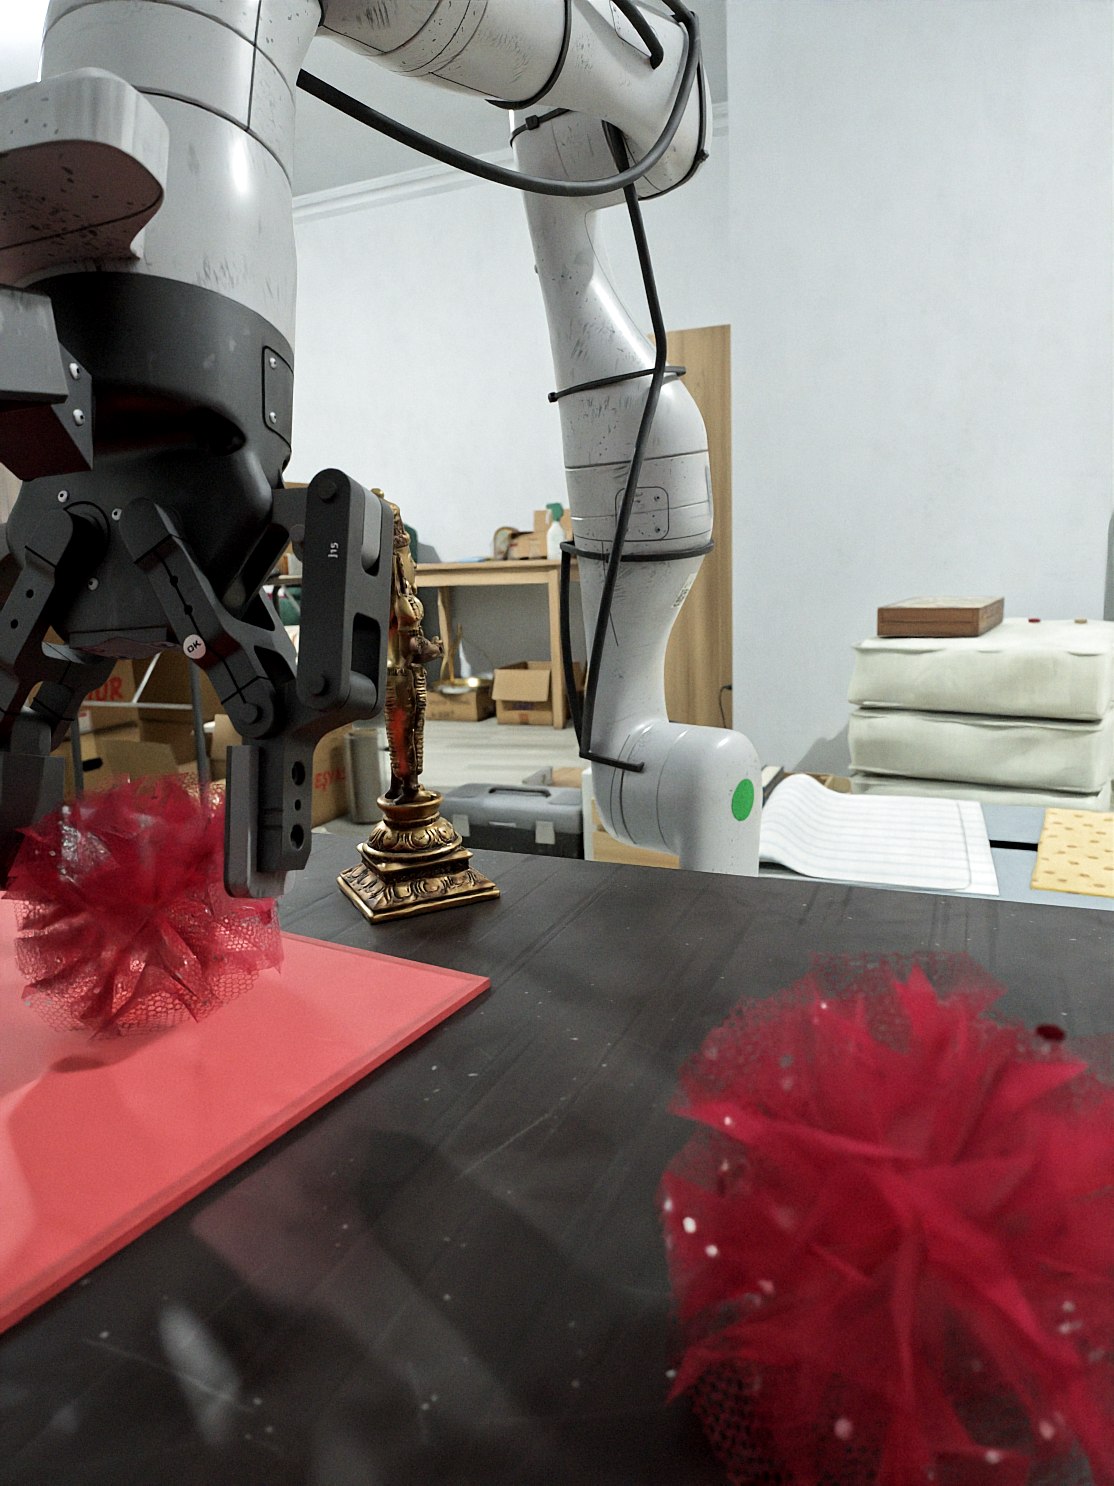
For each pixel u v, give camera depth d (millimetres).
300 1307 151
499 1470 122
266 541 253
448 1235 167
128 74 233
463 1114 204
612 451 564
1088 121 2279
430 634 4955
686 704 3017
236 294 240
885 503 2563
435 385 4675
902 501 2553
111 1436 128
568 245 555
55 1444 126
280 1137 198
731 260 2528
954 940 285
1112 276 2336
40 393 195
